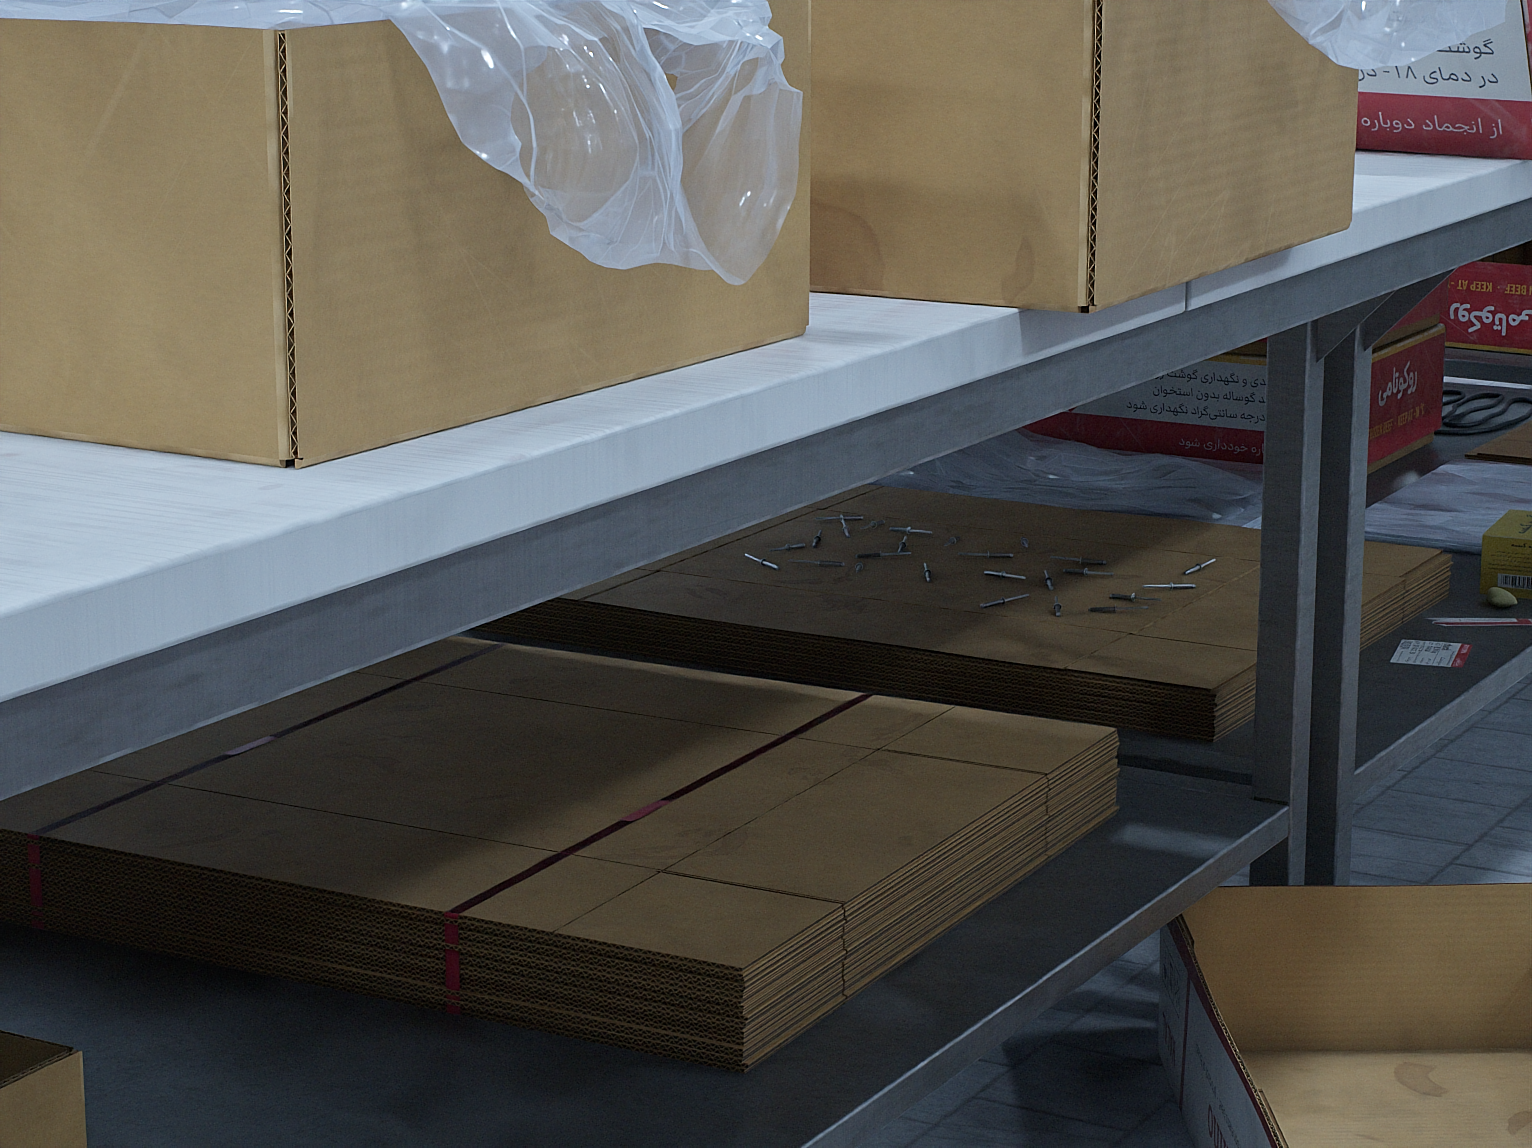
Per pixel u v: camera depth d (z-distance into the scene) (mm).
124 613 1045
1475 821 3561
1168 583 3501
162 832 2562
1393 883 3355
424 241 1253
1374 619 3444
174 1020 2381
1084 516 3841
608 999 2319
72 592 1023
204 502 1150
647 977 2298
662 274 1401
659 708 2913
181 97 1196
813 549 3668
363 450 1239
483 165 1280
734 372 1416
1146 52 1594
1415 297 2837
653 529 1359
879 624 3328
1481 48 2223
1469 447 4517
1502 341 5297
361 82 1208
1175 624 3324
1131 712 3124
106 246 1230
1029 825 2690
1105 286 1584
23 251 1254
